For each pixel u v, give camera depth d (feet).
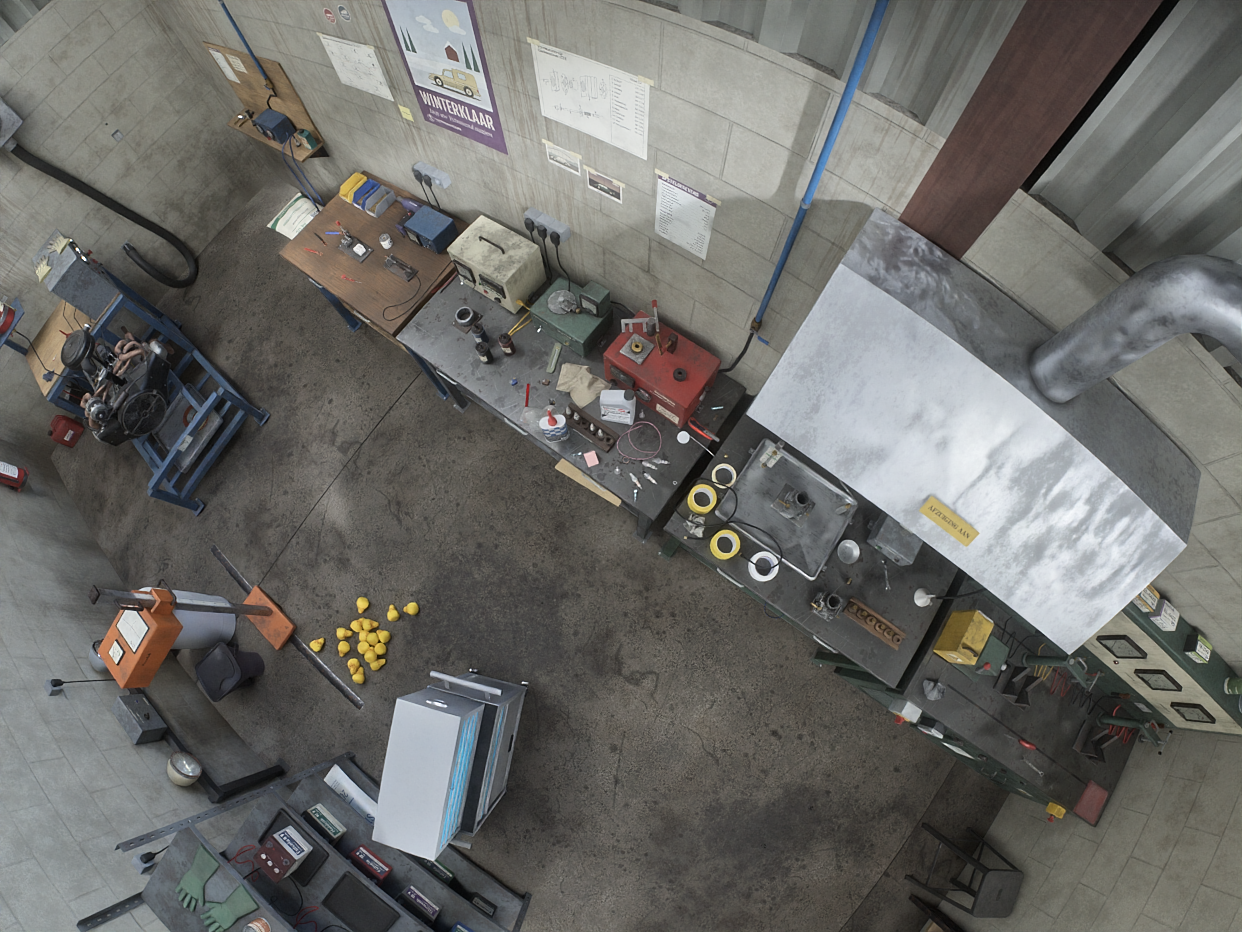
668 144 4.550
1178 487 3.013
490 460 10.565
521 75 4.731
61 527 9.289
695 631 9.647
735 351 7.053
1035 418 3.238
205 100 9.679
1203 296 1.823
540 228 6.950
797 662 9.440
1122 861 5.085
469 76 5.143
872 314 3.538
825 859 8.400
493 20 4.177
